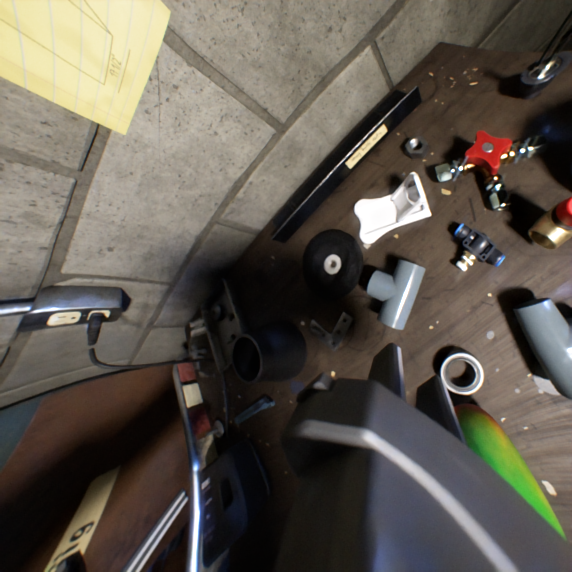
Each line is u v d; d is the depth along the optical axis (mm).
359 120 378
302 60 251
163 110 213
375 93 346
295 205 413
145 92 192
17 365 367
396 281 251
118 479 435
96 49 159
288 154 361
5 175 190
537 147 196
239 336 300
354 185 352
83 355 435
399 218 288
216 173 317
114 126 196
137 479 447
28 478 396
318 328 331
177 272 421
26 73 157
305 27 220
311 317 347
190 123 242
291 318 369
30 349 352
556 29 446
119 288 354
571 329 153
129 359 556
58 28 150
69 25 150
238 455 319
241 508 275
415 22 272
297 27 216
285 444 71
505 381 190
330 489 52
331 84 299
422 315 257
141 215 291
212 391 458
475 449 146
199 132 257
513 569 50
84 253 276
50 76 160
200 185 316
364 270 314
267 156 344
